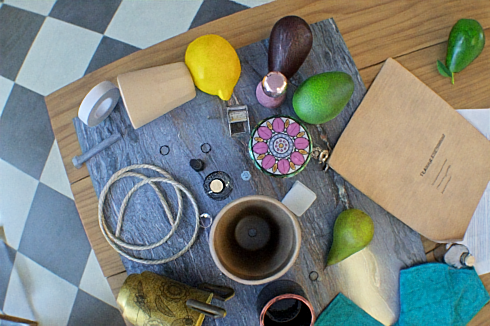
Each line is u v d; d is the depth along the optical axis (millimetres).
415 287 566
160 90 523
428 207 580
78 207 585
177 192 579
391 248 581
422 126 587
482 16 601
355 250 541
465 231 568
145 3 1375
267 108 590
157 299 496
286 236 516
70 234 1337
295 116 589
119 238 581
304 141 547
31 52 1367
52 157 1349
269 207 511
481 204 585
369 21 598
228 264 502
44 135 1353
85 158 575
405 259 580
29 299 1325
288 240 510
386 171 581
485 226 584
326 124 589
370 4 600
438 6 601
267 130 548
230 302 577
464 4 602
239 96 591
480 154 585
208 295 522
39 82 1362
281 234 535
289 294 491
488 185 587
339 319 572
